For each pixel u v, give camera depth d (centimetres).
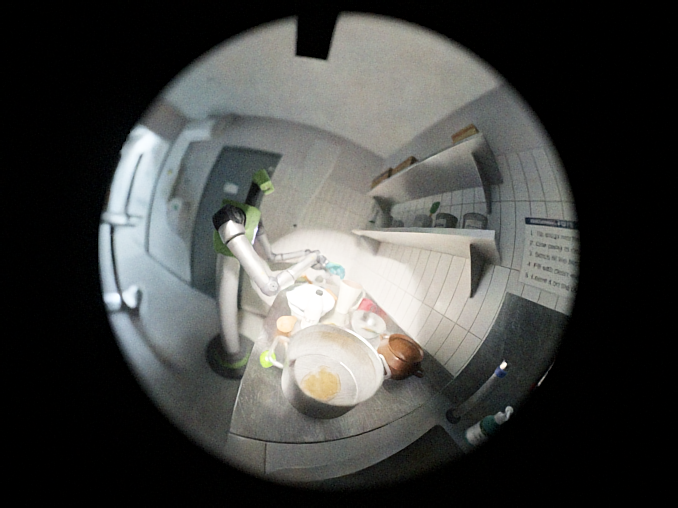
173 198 63.1
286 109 80.7
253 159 102.2
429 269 53.6
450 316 34.9
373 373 23.1
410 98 42.7
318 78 41.0
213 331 72.6
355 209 141.2
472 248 23.3
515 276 14.3
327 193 130.7
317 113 87.3
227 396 27.4
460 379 16.4
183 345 34.9
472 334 23.0
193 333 52.9
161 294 47.9
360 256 136.0
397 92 41.9
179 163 58.2
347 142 124.5
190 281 96.8
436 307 42.9
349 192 136.3
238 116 76.7
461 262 37.9
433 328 39.8
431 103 37.7
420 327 46.2
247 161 100.6
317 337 34.2
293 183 119.9
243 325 105.4
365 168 135.8
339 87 50.3
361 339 32.3
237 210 41.9
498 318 16.0
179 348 29.5
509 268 17.1
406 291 63.5
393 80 31.7
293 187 120.7
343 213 138.6
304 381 23.3
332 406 11.5
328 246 140.4
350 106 71.7
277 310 52.2
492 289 22.0
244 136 90.3
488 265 25.8
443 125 46.4
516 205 14.3
